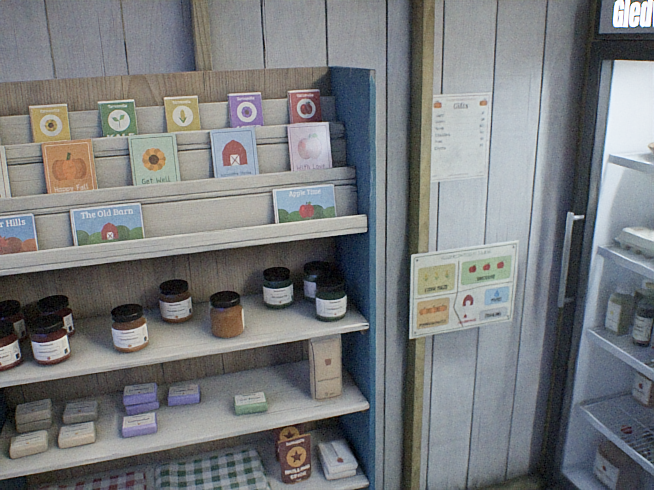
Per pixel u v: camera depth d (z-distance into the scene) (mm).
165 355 1411
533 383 2330
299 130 1511
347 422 1878
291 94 1561
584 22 1909
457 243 2021
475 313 2031
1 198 1286
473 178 1962
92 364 1373
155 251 1338
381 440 2186
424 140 1781
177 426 1550
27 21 1442
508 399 2316
